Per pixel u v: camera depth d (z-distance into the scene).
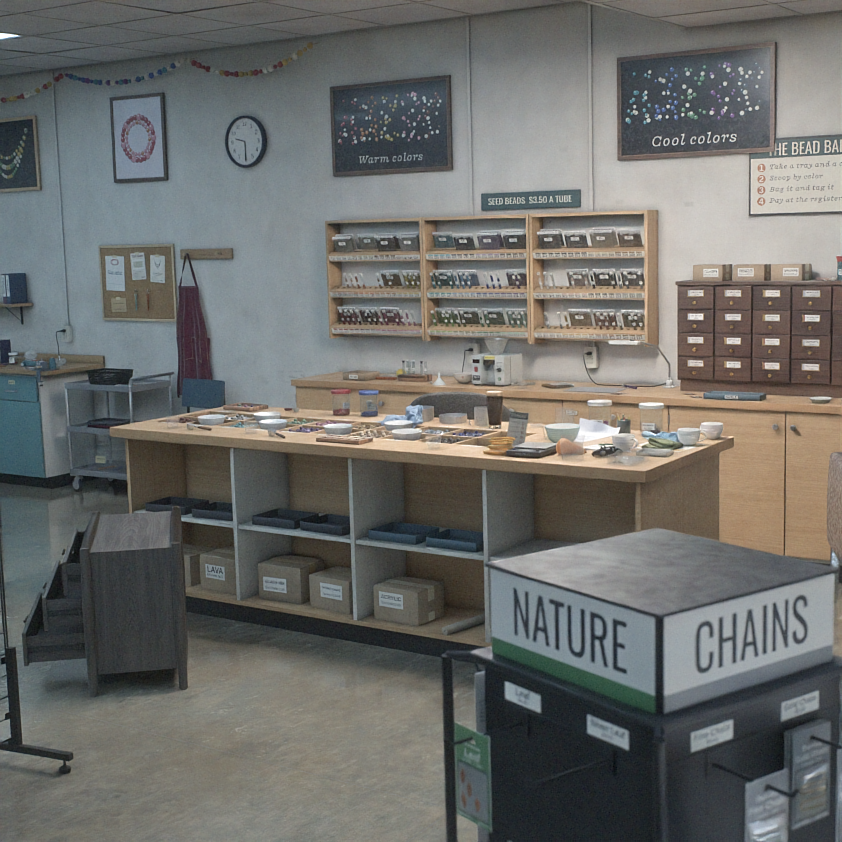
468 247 8.086
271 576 6.281
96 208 9.938
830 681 1.564
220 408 7.166
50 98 10.053
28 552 7.930
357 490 5.887
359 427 6.354
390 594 5.891
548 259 7.917
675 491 5.377
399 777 4.524
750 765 1.496
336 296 8.655
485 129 8.053
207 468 6.849
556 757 1.549
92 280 10.060
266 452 6.410
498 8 7.776
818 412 6.656
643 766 1.429
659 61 7.381
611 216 7.659
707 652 1.445
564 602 1.518
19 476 10.119
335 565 6.470
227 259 9.303
